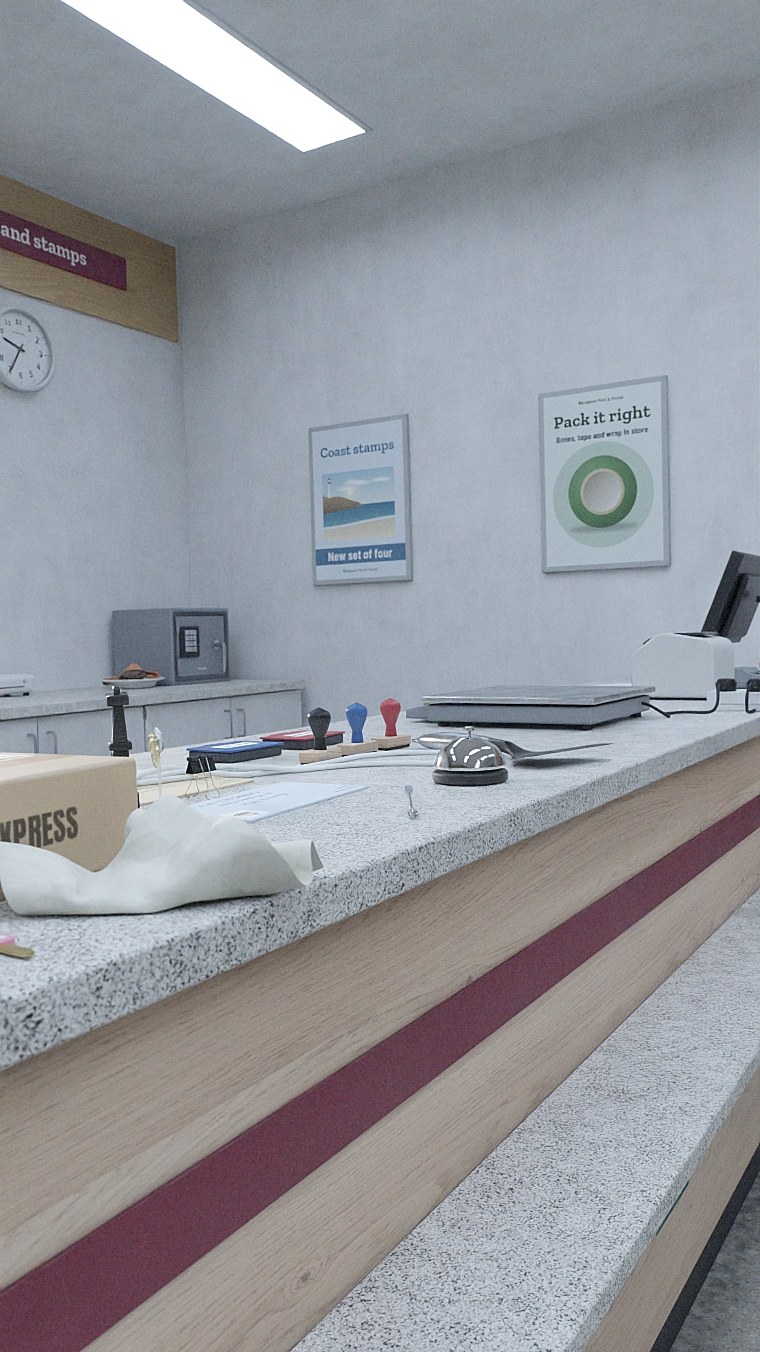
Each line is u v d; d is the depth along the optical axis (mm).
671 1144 1042
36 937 621
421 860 864
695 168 3497
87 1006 561
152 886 675
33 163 3847
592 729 1755
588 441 3711
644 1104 1130
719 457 3503
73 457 4142
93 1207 603
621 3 2957
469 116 3586
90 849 781
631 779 1308
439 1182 951
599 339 3693
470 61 3238
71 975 553
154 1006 645
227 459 4567
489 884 1038
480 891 1022
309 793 1126
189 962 628
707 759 1721
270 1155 736
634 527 3642
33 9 2907
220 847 674
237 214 4368
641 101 3516
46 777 744
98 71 3235
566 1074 1206
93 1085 604
